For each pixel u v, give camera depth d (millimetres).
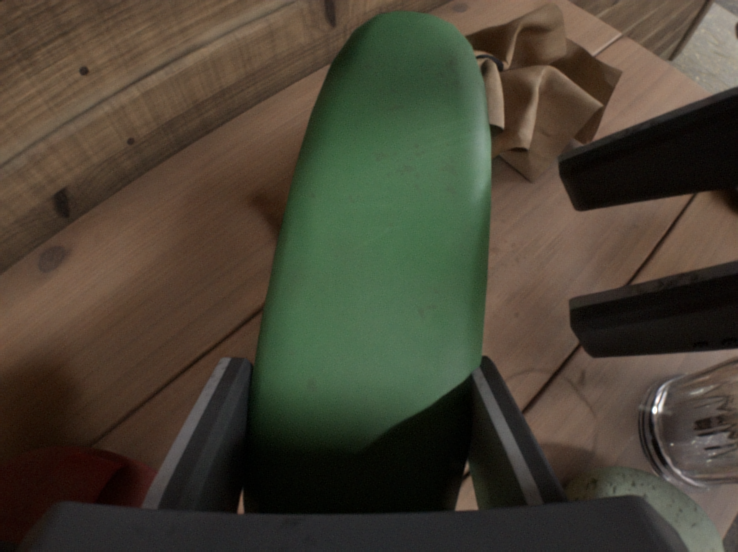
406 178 128
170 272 287
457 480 107
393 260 120
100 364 257
